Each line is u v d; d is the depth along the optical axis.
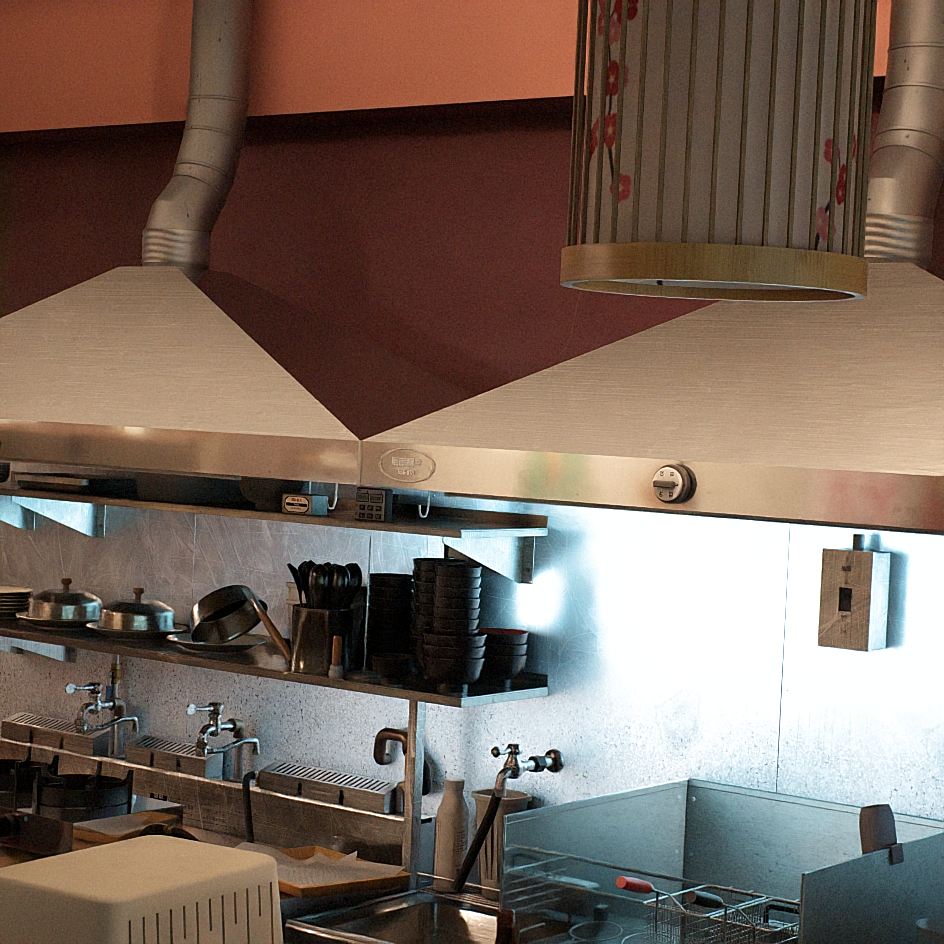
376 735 4.661
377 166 4.726
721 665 4.176
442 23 4.403
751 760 4.134
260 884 2.454
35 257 5.418
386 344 4.707
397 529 4.296
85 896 2.258
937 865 3.758
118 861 2.423
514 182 4.495
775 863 4.092
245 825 4.750
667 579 4.254
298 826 4.766
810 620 4.058
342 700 4.775
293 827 4.776
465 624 4.256
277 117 4.718
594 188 1.436
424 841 4.581
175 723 5.097
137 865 2.407
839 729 4.019
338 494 4.787
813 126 1.393
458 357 4.583
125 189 5.218
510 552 4.432
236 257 4.988
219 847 2.525
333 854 4.607
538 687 4.412
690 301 4.228
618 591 4.325
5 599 5.217
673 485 3.389
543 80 4.245
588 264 1.416
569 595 4.399
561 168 4.421
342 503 4.775
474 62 4.351
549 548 4.431
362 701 4.740
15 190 5.467
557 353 4.424
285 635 4.882
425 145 4.643
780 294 1.551
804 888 3.368
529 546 4.457
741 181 1.369
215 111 4.626
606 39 1.413
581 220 1.432
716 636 4.184
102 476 5.177
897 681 3.946
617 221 1.411
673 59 1.385
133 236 5.200
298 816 4.766
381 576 4.638
